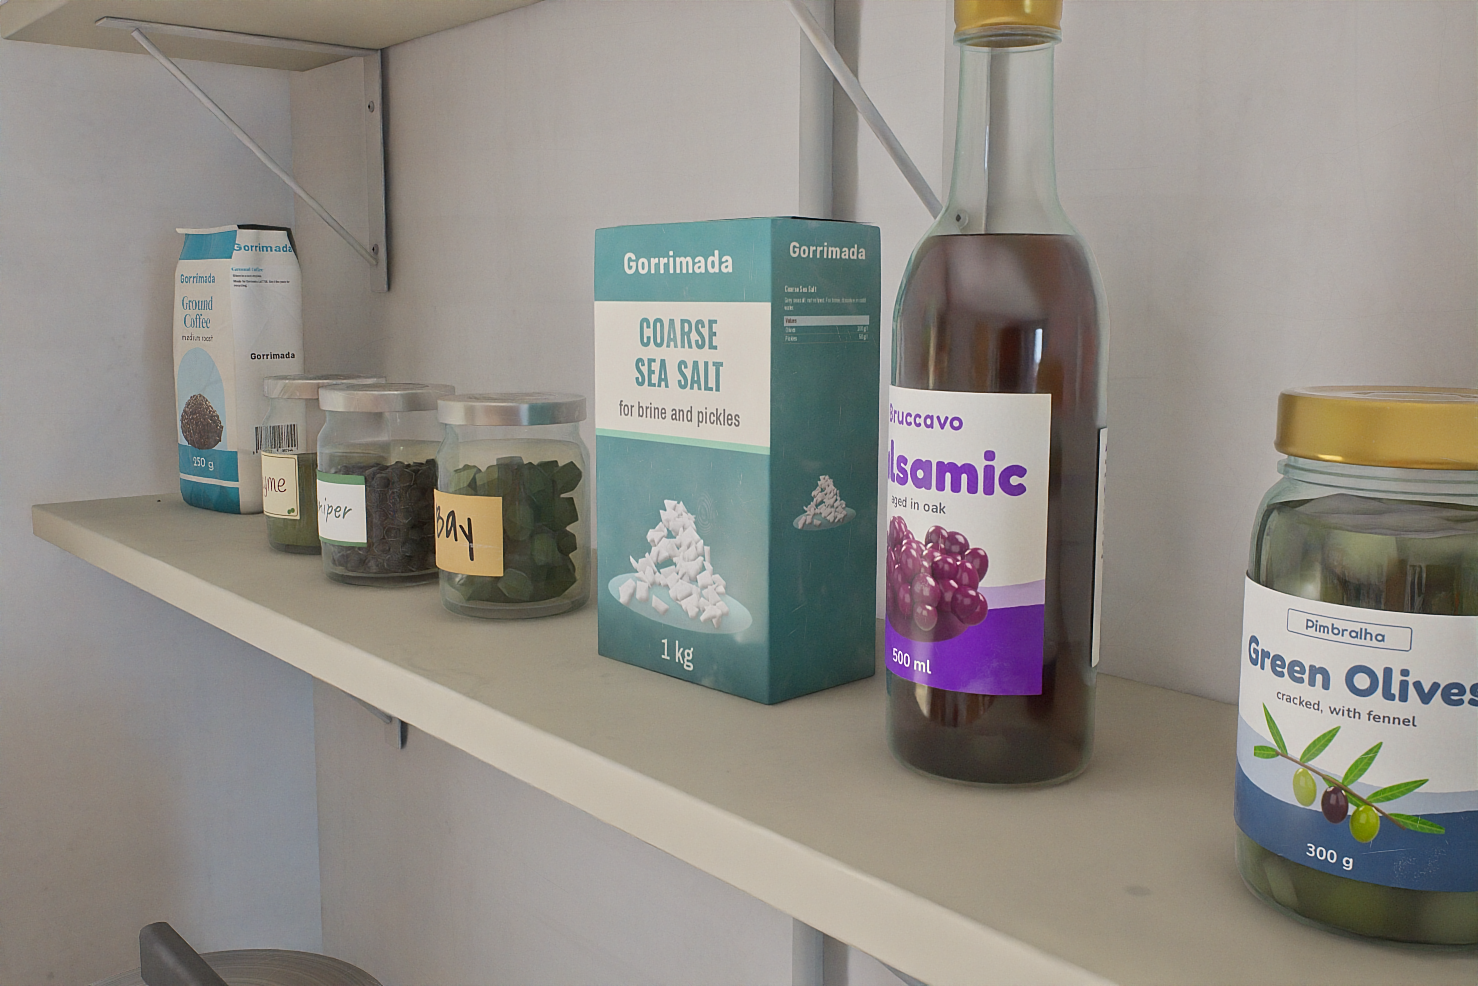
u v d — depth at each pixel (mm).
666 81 747
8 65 989
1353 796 315
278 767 1171
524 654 578
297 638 634
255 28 904
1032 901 343
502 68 872
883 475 647
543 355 863
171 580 763
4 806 1037
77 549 903
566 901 895
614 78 782
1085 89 546
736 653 515
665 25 744
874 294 524
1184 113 514
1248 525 508
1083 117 548
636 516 551
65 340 1031
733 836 399
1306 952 317
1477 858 309
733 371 504
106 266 1044
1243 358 504
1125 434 545
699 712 498
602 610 571
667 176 753
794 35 669
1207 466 519
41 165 1009
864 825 392
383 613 652
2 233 997
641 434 544
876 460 534
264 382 797
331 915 1193
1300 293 485
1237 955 315
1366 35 461
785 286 491
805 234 495
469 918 999
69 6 836
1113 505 552
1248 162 496
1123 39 531
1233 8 496
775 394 493
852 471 526
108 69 1031
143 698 1094
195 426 959
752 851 393
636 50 765
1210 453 517
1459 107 440
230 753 1144
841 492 522
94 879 1084
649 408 539
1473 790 307
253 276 929
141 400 1070
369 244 1014
